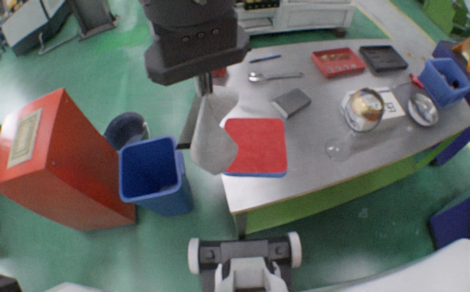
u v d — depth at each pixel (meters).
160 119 1.727
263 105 0.721
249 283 0.550
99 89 1.944
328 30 2.368
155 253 1.222
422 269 0.052
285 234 1.278
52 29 2.576
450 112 0.713
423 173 1.430
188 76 0.234
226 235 1.284
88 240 1.237
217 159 0.431
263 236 1.276
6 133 0.653
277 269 0.629
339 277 1.123
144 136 1.425
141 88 1.914
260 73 0.778
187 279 1.148
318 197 1.164
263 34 2.292
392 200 1.344
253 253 1.057
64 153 0.709
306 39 2.251
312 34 2.308
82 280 1.088
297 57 0.847
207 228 1.306
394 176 1.203
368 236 1.235
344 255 1.189
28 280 0.983
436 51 1.123
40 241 1.186
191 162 1.533
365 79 0.789
